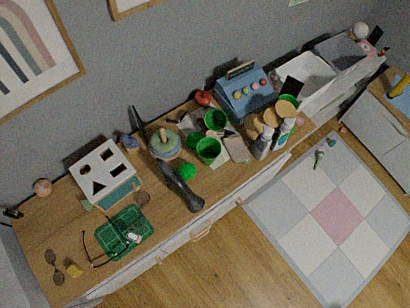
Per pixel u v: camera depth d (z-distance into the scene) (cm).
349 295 145.5
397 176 173.0
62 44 53.3
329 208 168.9
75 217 86.4
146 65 79.2
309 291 147.3
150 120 105.7
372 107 162.0
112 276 105.8
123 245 83.4
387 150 169.9
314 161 182.9
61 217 86.0
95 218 86.7
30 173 81.4
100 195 76.7
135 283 145.4
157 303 141.4
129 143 91.0
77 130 81.8
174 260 152.4
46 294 74.9
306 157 183.9
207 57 95.7
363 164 184.2
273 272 151.7
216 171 96.1
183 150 98.9
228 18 84.5
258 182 134.9
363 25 141.0
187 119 104.4
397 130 153.9
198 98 102.8
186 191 86.3
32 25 45.0
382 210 169.5
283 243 158.5
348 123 189.8
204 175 95.2
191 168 89.5
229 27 88.9
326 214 167.1
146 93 90.4
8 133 63.0
